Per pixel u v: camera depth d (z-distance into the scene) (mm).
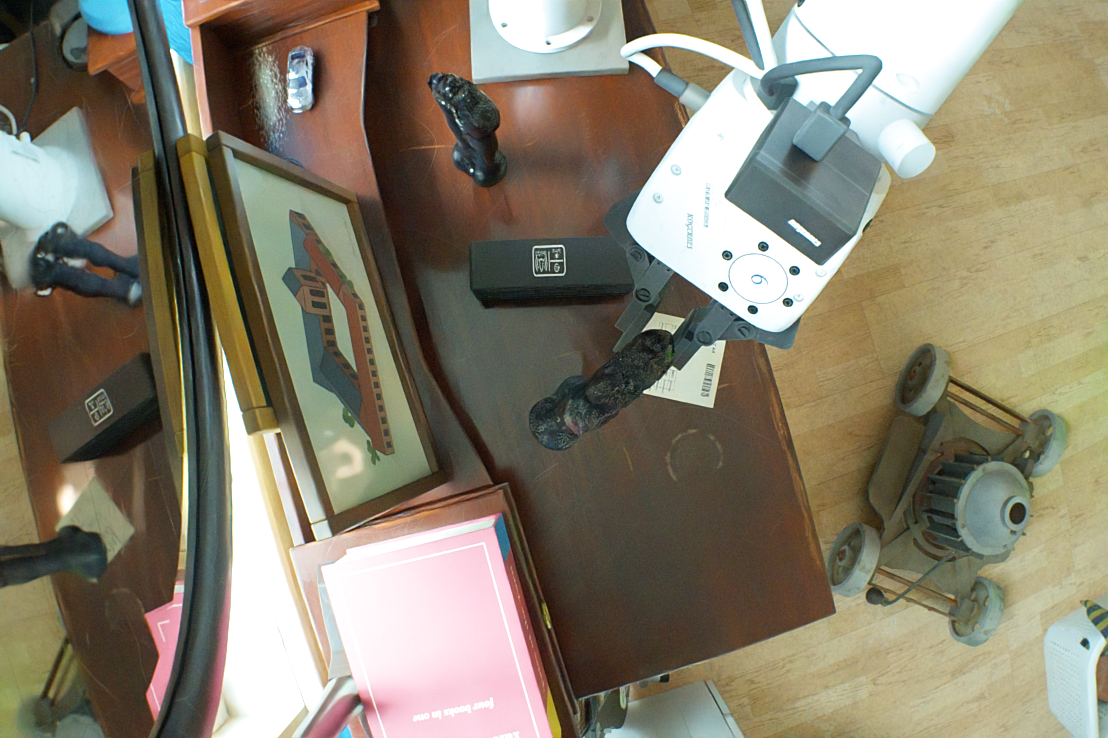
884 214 1529
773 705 1454
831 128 203
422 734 485
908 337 1510
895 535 1394
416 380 664
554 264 660
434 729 485
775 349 1508
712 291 344
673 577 709
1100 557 1472
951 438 1402
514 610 491
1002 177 1537
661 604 707
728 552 711
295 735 402
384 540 562
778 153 212
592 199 735
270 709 852
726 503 714
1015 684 1452
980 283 1519
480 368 723
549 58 729
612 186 736
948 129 1545
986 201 1533
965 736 1443
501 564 494
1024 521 1153
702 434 719
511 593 493
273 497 988
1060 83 1558
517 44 723
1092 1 1581
